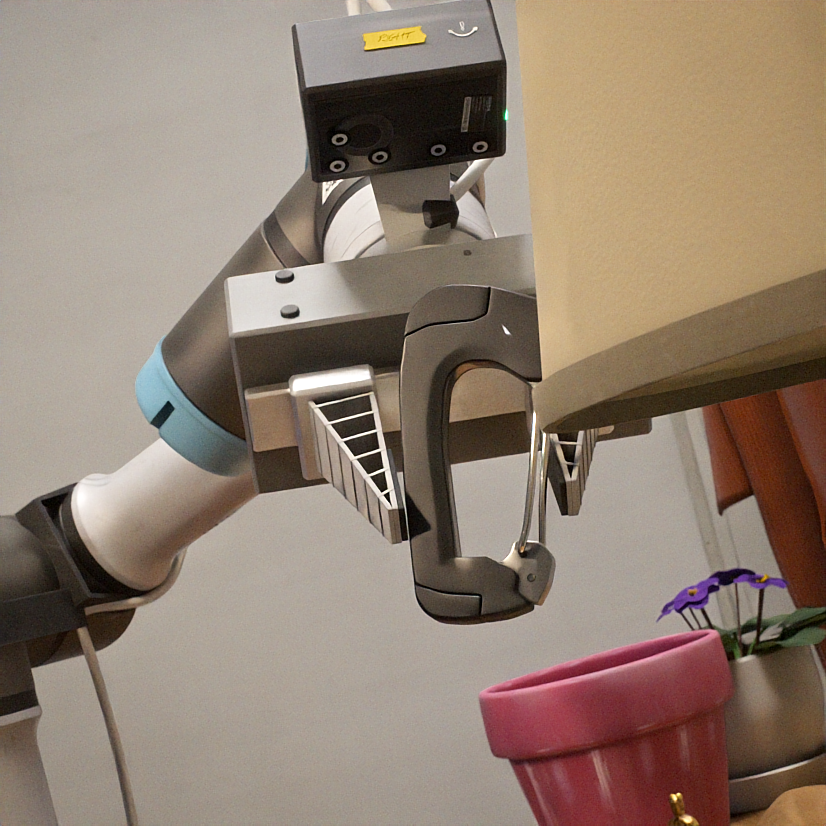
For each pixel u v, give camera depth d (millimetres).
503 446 632
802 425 1401
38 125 2960
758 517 2707
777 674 1192
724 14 302
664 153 313
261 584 2896
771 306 289
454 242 641
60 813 2893
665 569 2860
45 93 2963
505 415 626
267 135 2937
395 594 2882
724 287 300
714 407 1484
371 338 605
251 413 607
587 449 579
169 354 757
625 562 2864
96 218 2945
